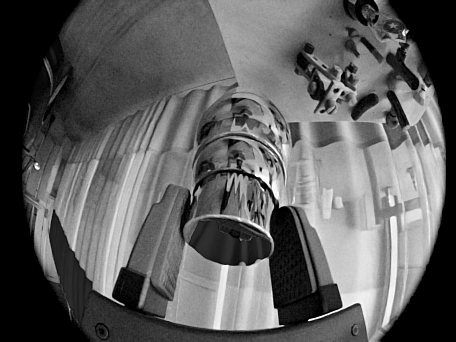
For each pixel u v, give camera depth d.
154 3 0.683
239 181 0.064
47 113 0.928
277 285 0.069
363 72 0.336
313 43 0.328
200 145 0.090
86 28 0.667
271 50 0.382
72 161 2.403
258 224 0.053
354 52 0.266
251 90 0.124
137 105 1.689
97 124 2.148
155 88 1.440
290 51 0.371
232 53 0.412
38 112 0.521
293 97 0.516
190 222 0.057
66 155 2.787
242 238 0.057
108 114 1.877
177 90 1.455
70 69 0.916
